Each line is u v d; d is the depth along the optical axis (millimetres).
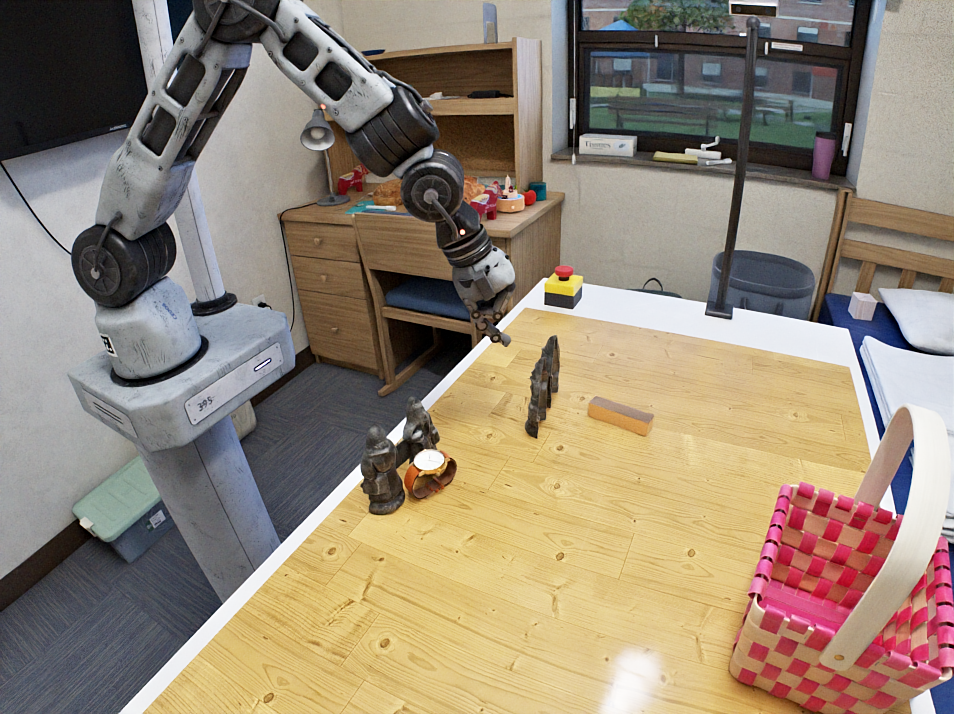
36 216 1184
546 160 2101
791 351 932
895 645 369
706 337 992
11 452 1235
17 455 1253
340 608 516
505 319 1093
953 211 1473
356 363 2335
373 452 595
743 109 862
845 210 1599
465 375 908
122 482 1539
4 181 1095
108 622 1237
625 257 2161
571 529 602
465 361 951
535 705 420
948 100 1327
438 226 591
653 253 2099
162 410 630
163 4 622
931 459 277
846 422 735
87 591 1323
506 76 1978
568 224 2201
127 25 1170
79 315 1395
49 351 1317
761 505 609
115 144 1376
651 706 409
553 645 473
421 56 1996
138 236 592
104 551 1468
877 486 412
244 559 887
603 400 784
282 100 1966
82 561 1423
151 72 655
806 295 1563
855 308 1536
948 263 1516
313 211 2065
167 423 641
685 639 465
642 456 706
